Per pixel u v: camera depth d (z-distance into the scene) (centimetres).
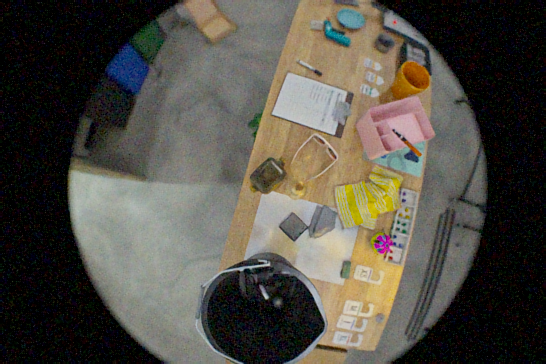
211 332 45.5
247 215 73.8
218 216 163.0
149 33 150.5
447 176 165.7
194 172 166.2
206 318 45.3
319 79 78.6
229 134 169.0
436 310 154.6
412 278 157.9
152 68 175.4
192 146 168.1
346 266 70.9
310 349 44.5
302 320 54.1
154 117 170.7
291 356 45.5
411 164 75.2
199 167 166.5
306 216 73.7
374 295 71.1
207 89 172.7
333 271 71.9
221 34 171.7
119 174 133.2
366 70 79.0
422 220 162.3
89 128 160.6
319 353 68.2
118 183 165.4
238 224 73.6
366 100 77.8
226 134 169.0
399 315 155.0
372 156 72.0
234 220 73.7
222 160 167.0
